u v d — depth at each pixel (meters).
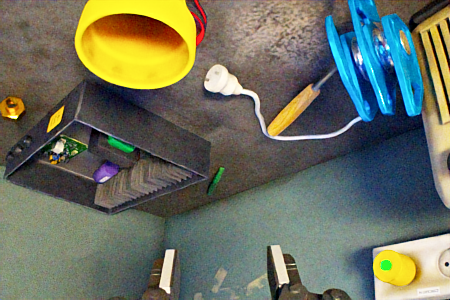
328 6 0.421
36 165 0.831
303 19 0.442
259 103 0.587
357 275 0.627
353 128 0.636
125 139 0.597
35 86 0.605
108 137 0.636
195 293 0.933
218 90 0.523
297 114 0.578
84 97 0.569
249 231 0.858
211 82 0.526
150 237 1.092
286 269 0.214
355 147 0.690
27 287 0.860
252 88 0.569
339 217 0.690
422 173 0.590
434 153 0.347
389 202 0.622
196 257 0.973
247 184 0.874
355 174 0.691
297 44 0.480
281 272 0.205
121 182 0.828
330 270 0.670
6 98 0.630
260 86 0.563
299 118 0.626
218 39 0.486
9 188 0.898
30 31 0.495
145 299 0.193
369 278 0.608
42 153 0.812
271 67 0.524
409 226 0.582
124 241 1.041
